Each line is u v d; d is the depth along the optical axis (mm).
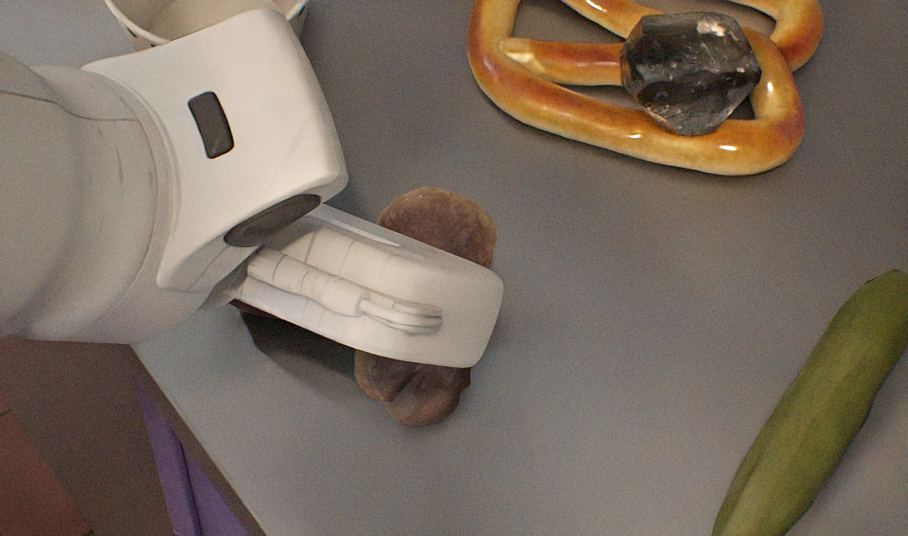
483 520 840
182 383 870
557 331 888
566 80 948
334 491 846
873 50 974
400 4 981
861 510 846
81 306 610
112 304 617
